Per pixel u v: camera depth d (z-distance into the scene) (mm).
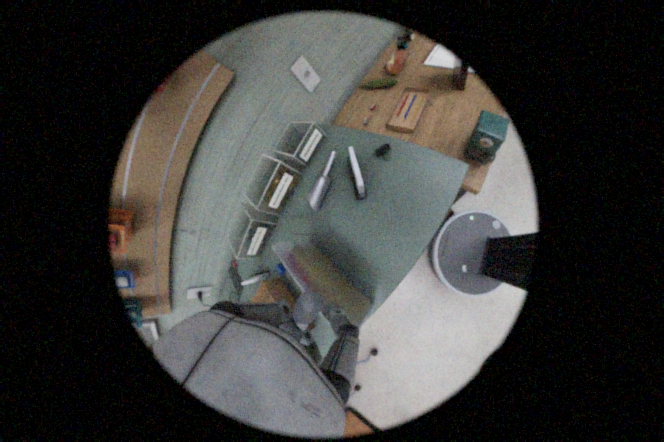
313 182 360
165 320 417
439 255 656
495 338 469
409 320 851
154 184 237
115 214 173
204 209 397
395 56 346
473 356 520
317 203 340
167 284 368
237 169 415
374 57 456
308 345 79
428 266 856
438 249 664
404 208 234
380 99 429
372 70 464
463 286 552
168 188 271
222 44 170
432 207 207
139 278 274
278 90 347
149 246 280
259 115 362
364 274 256
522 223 499
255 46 219
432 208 207
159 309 363
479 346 519
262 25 183
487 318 546
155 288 331
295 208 382
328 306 116
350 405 881
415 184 227
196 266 462
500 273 354
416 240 215
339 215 305
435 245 679
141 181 208
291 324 80
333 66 392
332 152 302
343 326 79
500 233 472
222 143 337
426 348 728
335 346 60
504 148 577
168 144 222
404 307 893
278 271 371
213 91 227
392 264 232
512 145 533
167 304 390
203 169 336
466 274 555
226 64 212
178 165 266
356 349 60
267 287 321
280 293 329
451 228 637
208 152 322
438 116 311
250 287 459
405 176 238
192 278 468
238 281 508
